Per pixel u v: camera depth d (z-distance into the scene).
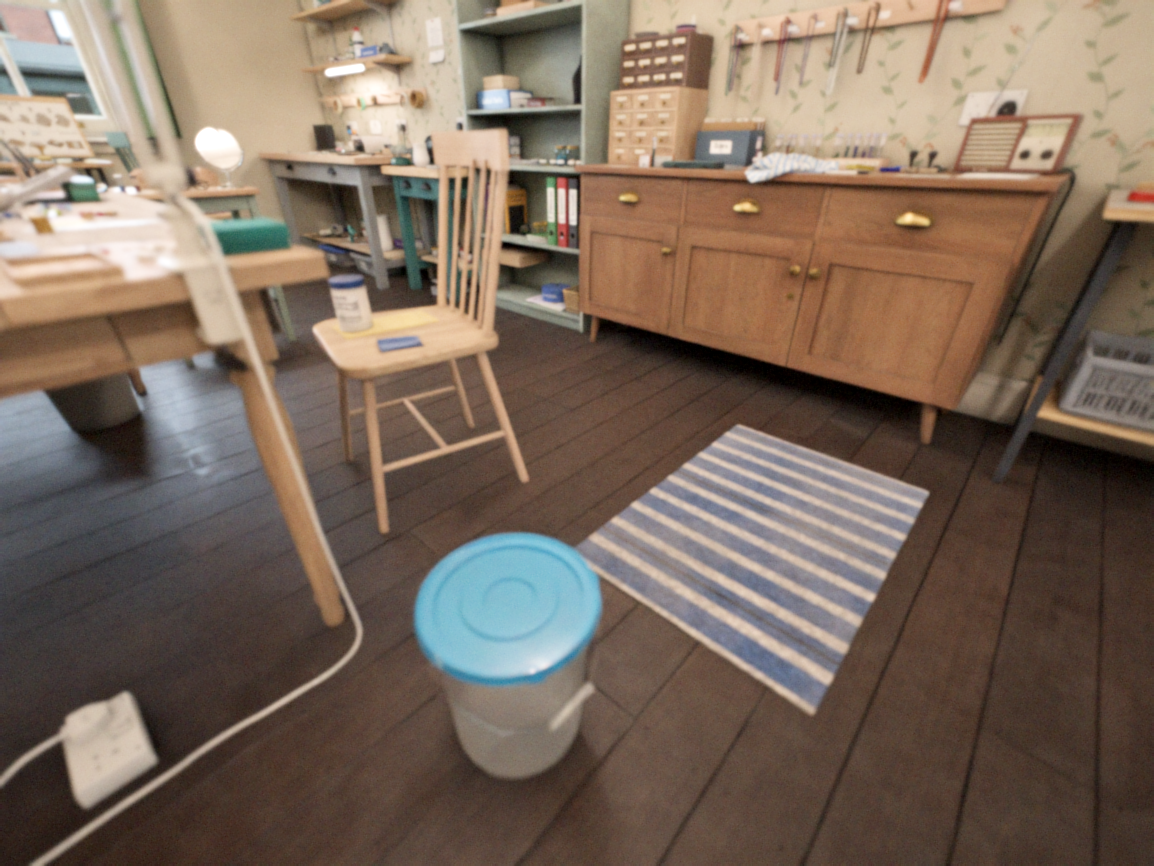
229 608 1.117
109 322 0.645
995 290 1.415
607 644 1.036
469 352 1.266
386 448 1.696
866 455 1.664
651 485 1.516
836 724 0.898
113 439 1.744
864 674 0.982
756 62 1.982
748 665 0.991
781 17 1.864
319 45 3.910
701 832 0.758
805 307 1.768
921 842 0.752
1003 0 1.498
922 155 1.750
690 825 0.766
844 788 0.811
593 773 0.827
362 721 0.900
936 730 0.892
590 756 0.849
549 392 2.078
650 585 1.167
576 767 0.835
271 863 0.728
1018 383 1.793
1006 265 1.381
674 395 2.056
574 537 1.316
